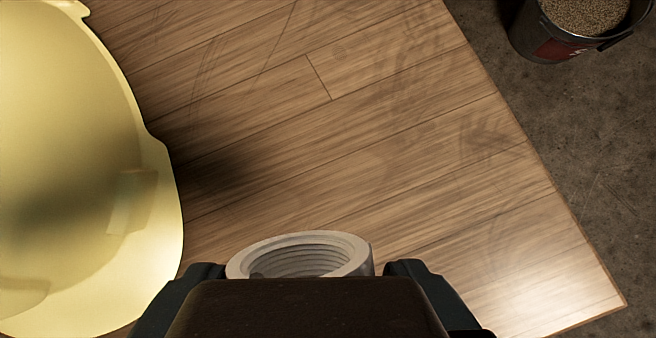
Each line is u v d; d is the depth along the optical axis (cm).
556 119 116.4
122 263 25.9
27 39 18.9
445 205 26.9
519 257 26.4
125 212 23.2
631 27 93.0
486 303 26.4
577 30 99.7
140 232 25.6
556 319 26.0
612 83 115.8
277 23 28.3
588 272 26.1
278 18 28.3
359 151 27.5
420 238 26.9
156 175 25.3
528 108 117.1
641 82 115.3
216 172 28.1
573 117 116.1
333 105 27.7
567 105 116.4
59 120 19.0
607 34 99.7
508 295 26.3
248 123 28.1
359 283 5.5
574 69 116.7
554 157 115.9
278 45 28.2
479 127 27.0
